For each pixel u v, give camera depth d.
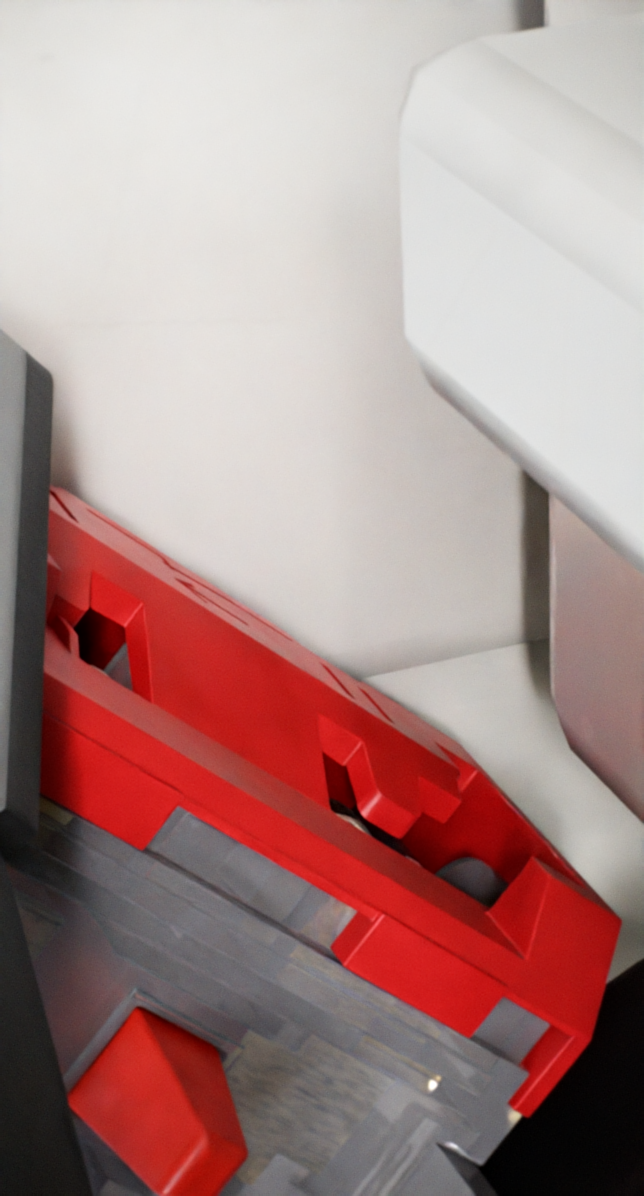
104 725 0.143
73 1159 0.102
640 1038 0.165
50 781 0.142
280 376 0.170
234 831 0.148
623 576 0.152
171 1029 0.151
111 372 0.167
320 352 0.171
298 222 0.167
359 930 0.153
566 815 0.189
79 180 0.162
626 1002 0.168
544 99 0.072
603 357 0.068
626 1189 0.158
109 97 0.160
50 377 0.144
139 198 0.163
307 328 0.170
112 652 0.171
